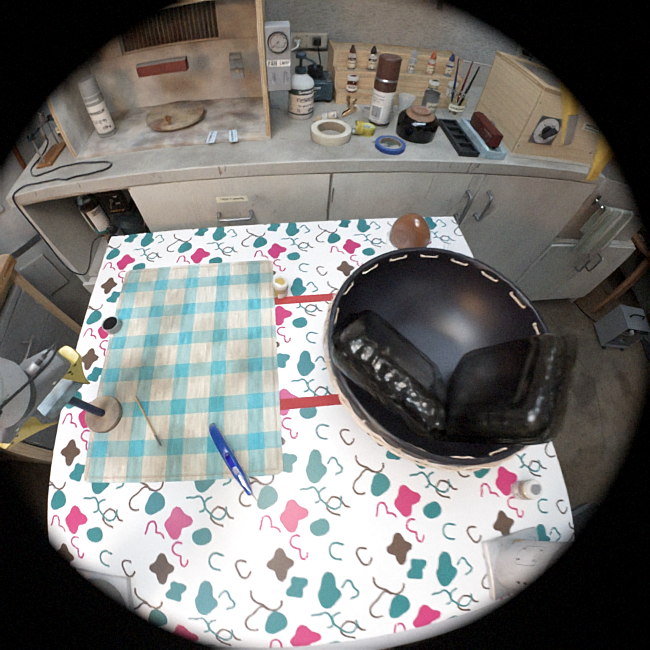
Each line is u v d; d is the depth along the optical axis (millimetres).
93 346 631
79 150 769
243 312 681
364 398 540
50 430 878
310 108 852
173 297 696
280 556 454
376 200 896
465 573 439
